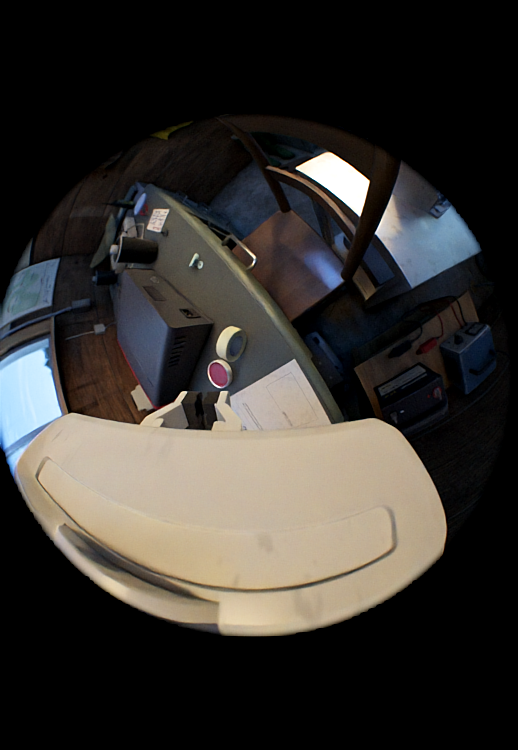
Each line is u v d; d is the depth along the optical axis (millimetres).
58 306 382
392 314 618
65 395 354
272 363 261
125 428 56
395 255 165
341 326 797
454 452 142
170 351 248
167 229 282
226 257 241
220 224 494
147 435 54
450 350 220
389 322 641
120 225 474
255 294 240
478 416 115
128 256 262
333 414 235
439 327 266
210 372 323
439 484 128
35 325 250
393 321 626
